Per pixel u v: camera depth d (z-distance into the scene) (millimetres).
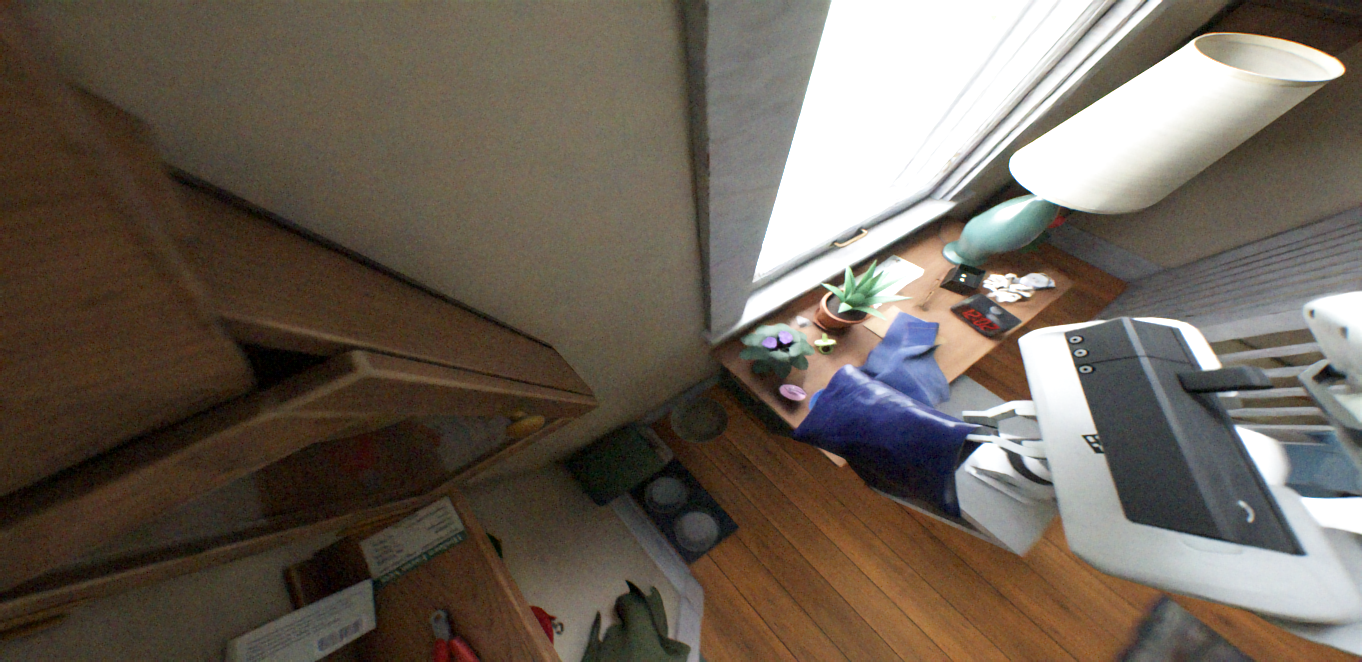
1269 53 414
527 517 742
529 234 198
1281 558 120
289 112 104
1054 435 188
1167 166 450
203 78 90
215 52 88
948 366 697
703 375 1176
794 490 1269
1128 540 149
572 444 908
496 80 126
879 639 1060
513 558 620
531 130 148
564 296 275
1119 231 1650
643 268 306
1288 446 1084
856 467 415
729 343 720
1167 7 454
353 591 357
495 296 229
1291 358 1540
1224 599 125
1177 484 111
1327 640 113
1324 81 357
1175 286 1469
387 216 146
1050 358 207
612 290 310
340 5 92
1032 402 210
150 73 85
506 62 123
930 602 1106
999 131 622
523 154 155
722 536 1191
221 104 95
